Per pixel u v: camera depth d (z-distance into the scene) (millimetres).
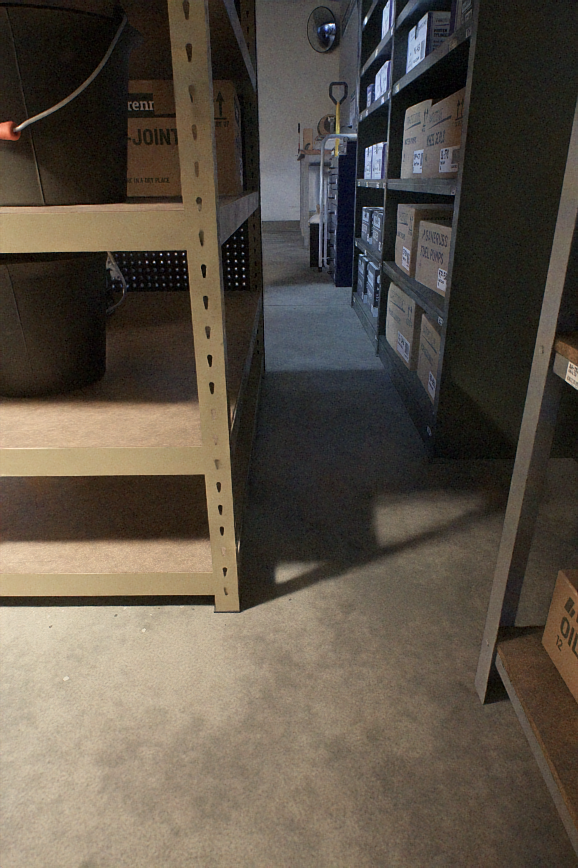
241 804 634
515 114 1093
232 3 916
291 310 3013
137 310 1627
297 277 4014
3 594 906
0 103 750
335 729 722
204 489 1125
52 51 734
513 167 1133
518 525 632
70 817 621
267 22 7047
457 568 1018
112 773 669
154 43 1174
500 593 684
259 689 780
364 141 2741
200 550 941
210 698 767
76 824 615
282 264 4628
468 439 1387
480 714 739
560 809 541
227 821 617
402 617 906
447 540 1097
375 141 2742
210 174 648
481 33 1037
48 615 915
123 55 823
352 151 3333
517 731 715
